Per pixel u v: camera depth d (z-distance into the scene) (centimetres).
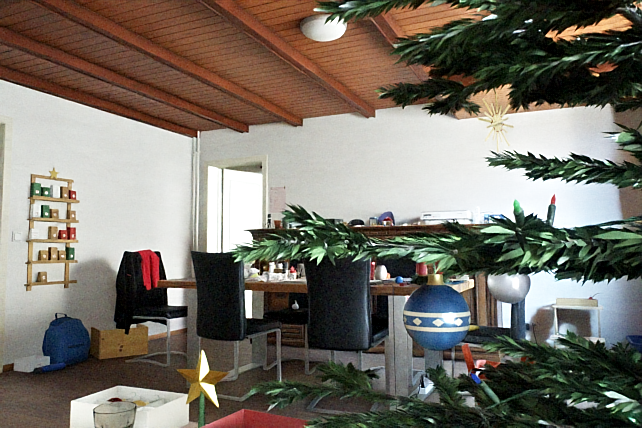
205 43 374.6
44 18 333.8
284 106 537.1
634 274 32.2
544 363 43.7
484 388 56.0
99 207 513.5
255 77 447.8
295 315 411.7
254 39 347.2
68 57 391.7
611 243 22.6
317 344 313.4
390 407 303.6
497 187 493.3
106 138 524.5
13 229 431.9
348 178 559.1
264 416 113.8
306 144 583.7
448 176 513.7
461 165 509.0
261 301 444.4
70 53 392.5
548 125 477.9
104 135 522.3
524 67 48.3
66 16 314.9
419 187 525.4
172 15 330.2
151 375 405.9
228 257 340.3
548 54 48.3
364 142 554.1
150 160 580.1
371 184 547.5
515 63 47.4
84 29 350.4
